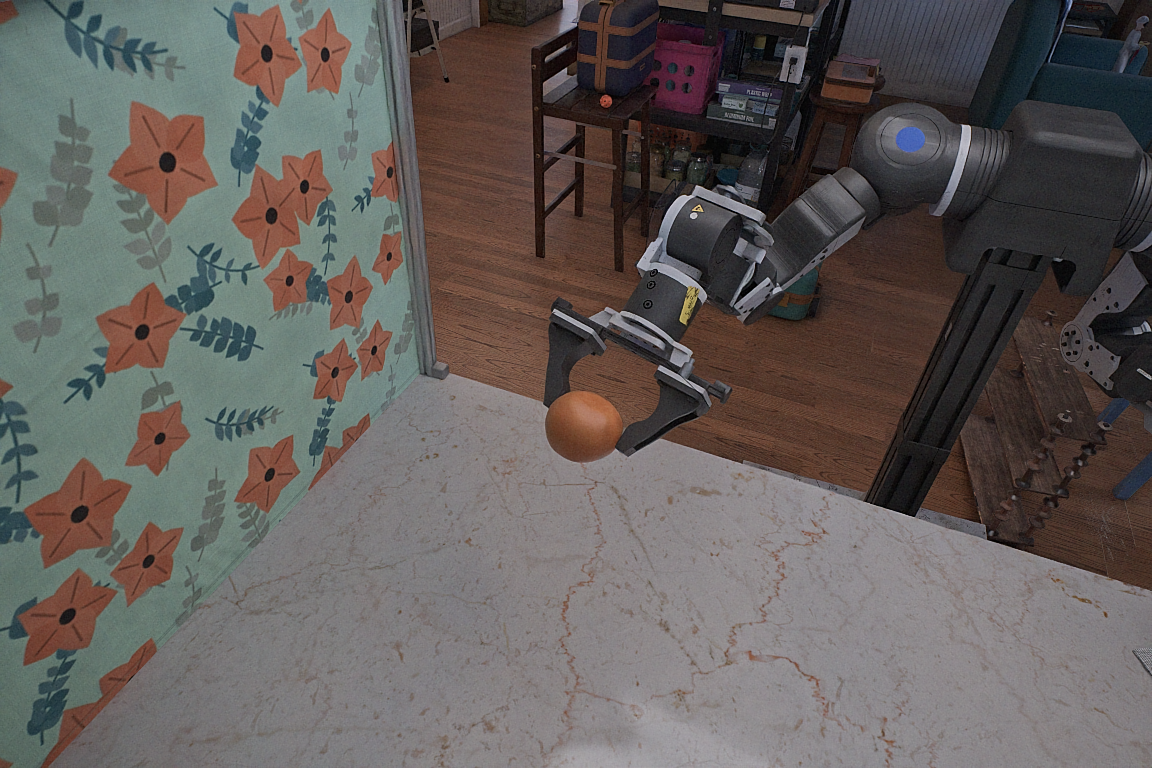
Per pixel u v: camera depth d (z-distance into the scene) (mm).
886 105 4604
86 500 585
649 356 600
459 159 3646
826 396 2326
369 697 683
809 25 2547
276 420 781
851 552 841
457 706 680
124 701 670
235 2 585
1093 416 1671
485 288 2729
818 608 780
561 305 639
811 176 3681
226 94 602
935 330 2648
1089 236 737
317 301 790
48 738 615
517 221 3158
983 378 901
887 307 2755
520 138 3898
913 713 695
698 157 3103
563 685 701
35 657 581
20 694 578
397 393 1012
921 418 964
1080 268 758
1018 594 806
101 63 497
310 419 838
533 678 705
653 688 702
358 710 673
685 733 670
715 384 577
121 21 502
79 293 529
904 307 2760
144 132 542
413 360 1029
